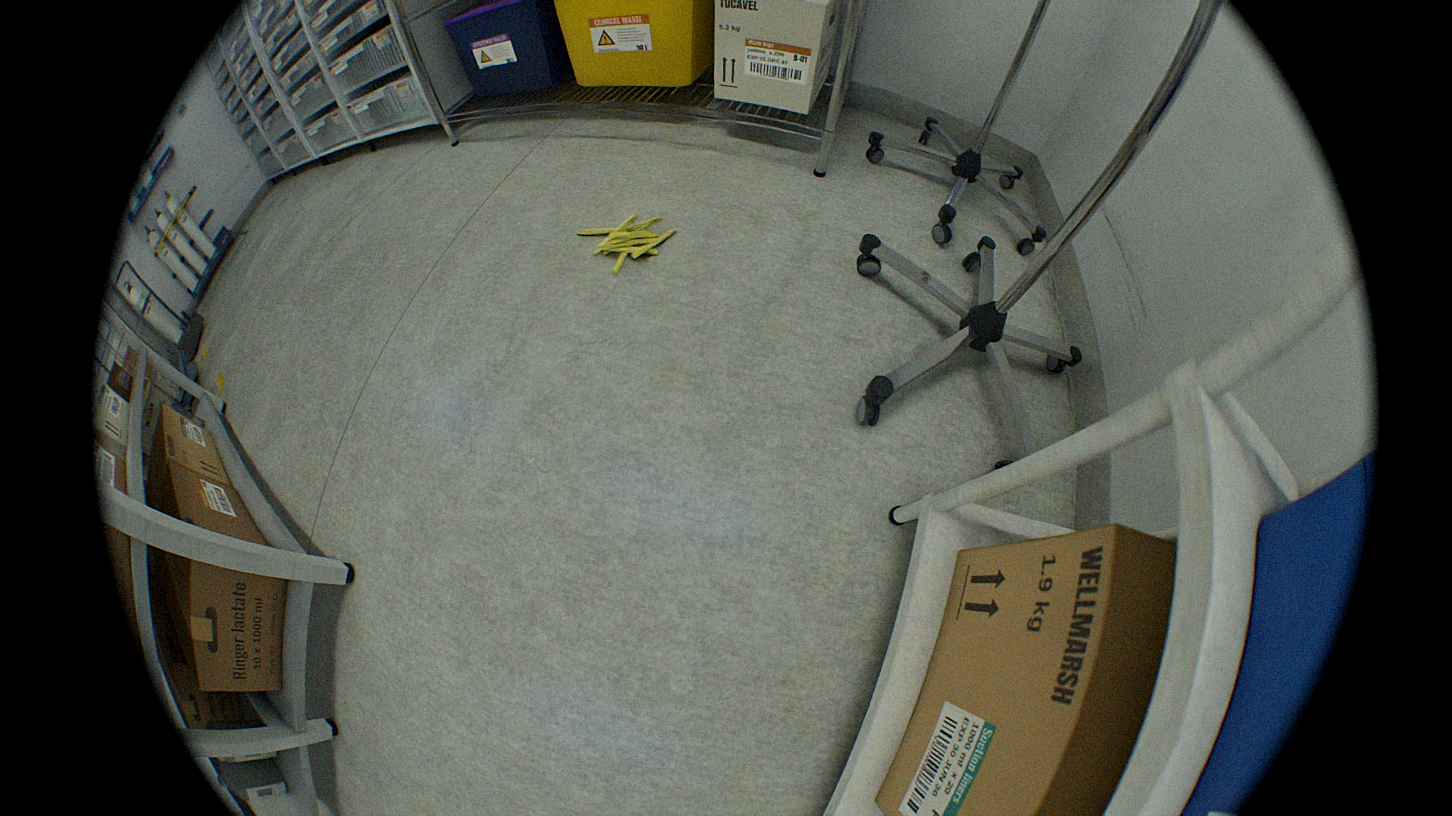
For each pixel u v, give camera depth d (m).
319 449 0.589
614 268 0.745
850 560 0.577
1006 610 0.306
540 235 0.794
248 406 0.607
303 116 0.726
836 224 0.825
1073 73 0.584
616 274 0.753
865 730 0.376
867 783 0.337
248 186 0.950
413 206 0.864
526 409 0.646
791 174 0.887
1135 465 0.469
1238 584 0.073
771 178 0.877
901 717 0.372
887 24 0.746
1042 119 0.796
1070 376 0.717
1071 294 0.748
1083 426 0.644
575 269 0.757
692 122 0.975
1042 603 0.259
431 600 0.514
